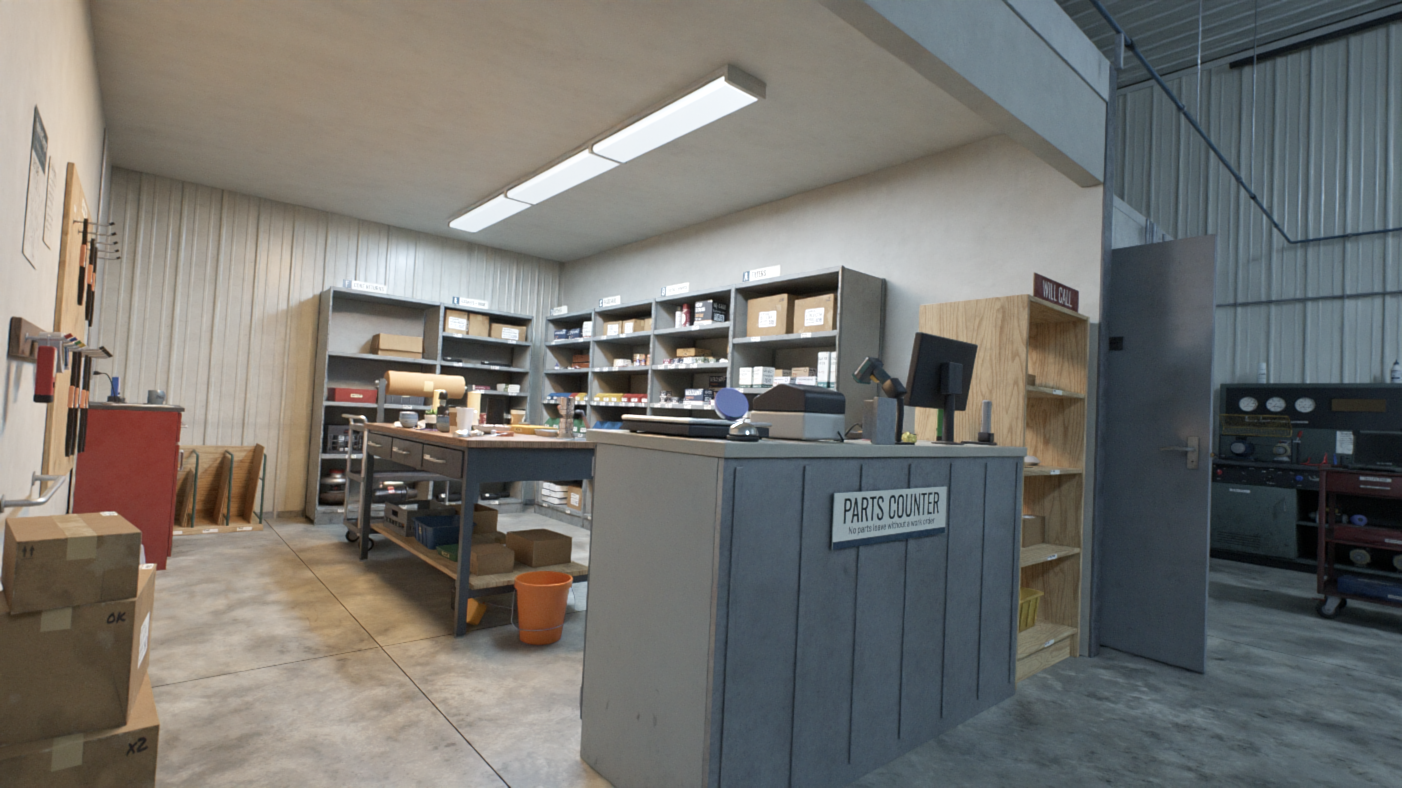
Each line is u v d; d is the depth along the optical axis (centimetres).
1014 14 254.9
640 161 425.8
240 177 498.2
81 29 263.9
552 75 321.5
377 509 564.5
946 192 382.7
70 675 141.0
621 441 190.3
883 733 203.0
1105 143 319.6
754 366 461.9
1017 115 257.3
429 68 320.8
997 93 246.2
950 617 229.1
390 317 611.3
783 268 477.9
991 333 282.7
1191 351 306.8
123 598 146.9
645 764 174.2
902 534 206.9
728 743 159.0
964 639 235.8
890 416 203.0
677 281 573.3
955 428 292.6
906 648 209.8
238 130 408.9
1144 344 322.0
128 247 494.4
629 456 188.5
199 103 373.2
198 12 283.3
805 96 329.4
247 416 542.2
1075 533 314.2
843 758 189.9
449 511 411.8
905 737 211.1
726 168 430.2
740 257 513.6
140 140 433.8
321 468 575.3
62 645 140.2
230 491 492.6
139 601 151.8
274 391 555.8
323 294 563.6
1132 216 512.3
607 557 194.0
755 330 444.8
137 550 148.6
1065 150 288.5
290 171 479.1
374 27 287.8
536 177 451.3
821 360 394.0
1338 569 534.5
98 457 361.3
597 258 678.9
